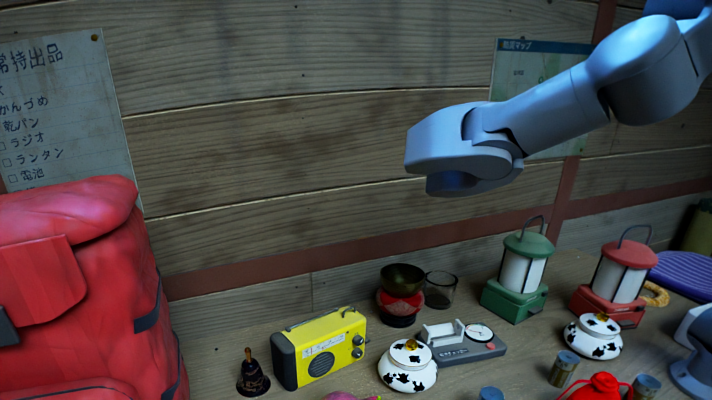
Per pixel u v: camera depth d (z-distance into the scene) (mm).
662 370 543
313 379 624
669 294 729
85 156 544
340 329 607
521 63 654
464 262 885
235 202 657
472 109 380
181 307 731
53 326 355
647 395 458
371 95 622
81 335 364
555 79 294
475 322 693
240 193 650
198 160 602
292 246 731
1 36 439
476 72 648
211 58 530
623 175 903
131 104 532
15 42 443
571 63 682
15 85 468
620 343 566
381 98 629
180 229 653
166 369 449
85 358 377
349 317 633
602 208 939
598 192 905
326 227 730
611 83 250
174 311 731
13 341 330
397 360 572
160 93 536
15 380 375
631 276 591
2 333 323
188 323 754
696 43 216
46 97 488
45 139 515
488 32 614
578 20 644
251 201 668
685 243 1081
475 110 372
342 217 729
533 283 675
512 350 640
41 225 306
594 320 589
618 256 592
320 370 619
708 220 999
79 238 314
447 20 586
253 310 781
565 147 789
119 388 393
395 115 651
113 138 543
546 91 299
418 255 832
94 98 508
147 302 409
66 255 310
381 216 752
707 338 470
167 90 536
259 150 621
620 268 599
